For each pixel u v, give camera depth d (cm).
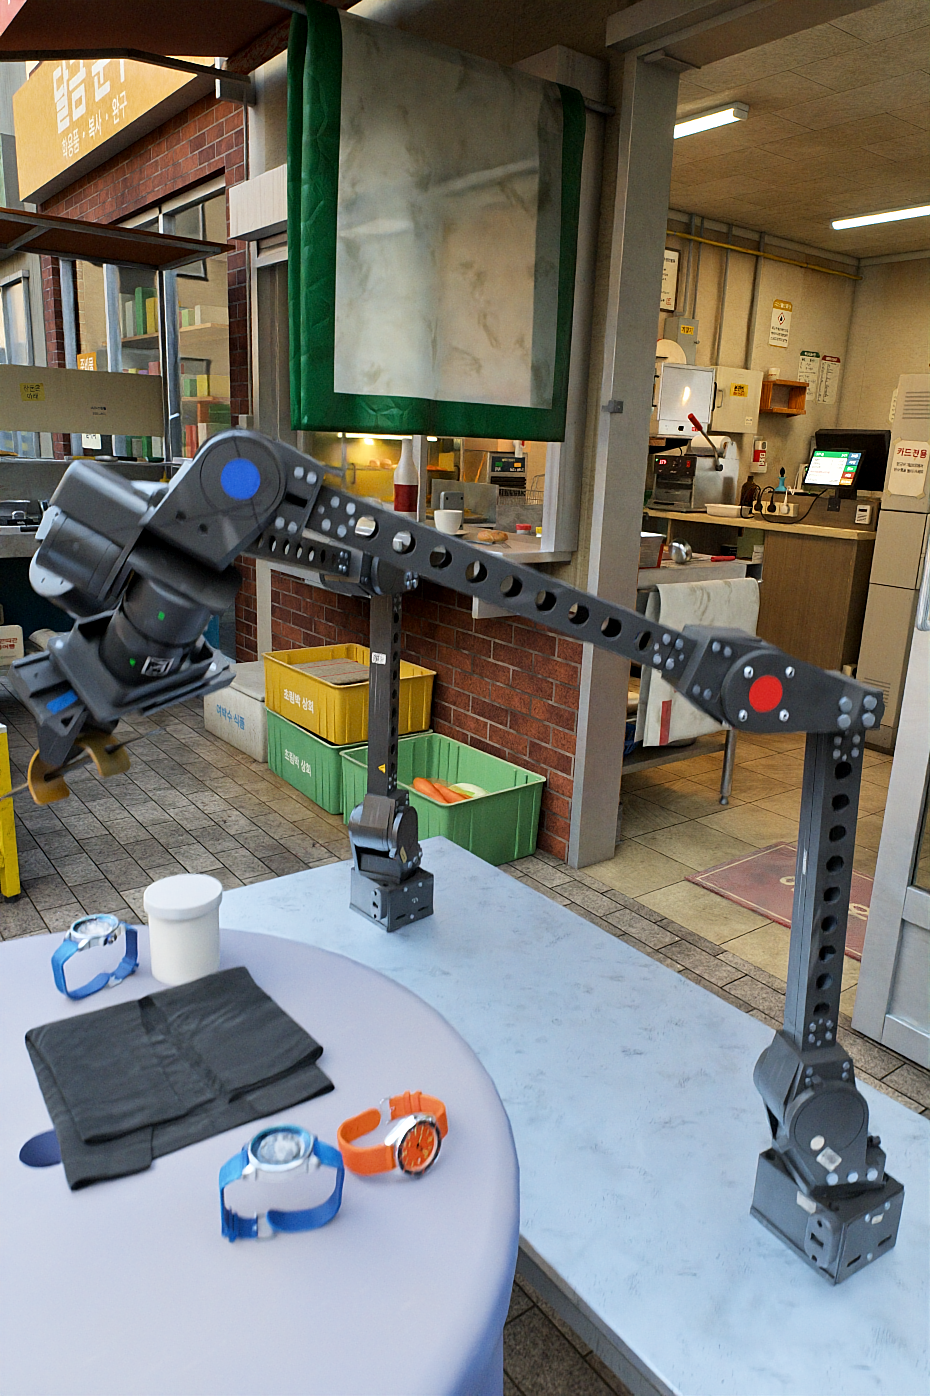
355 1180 69.2
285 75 360.3
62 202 599.0
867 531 408.0
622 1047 115.3
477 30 271.5
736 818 324.9
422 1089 79.2
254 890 150.7
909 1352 77.5
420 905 143.0
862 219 504.7
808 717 70.9
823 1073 81.2
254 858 278.5
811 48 303.2
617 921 250.7
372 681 133.1
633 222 238.3
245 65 359.0
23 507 417.2
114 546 60.2
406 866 139.4
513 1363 129.0
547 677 280.8
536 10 252.1
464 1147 72.9
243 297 411.2
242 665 396.0
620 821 292.3
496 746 304.8
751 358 573.8
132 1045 81.8
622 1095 106.7
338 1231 64.7
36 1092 76.8
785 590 432.5
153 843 285.6
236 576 64.3
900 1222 90.6
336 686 299.8
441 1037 86.2
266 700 342.0
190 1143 71.7
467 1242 64.2
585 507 259.7
